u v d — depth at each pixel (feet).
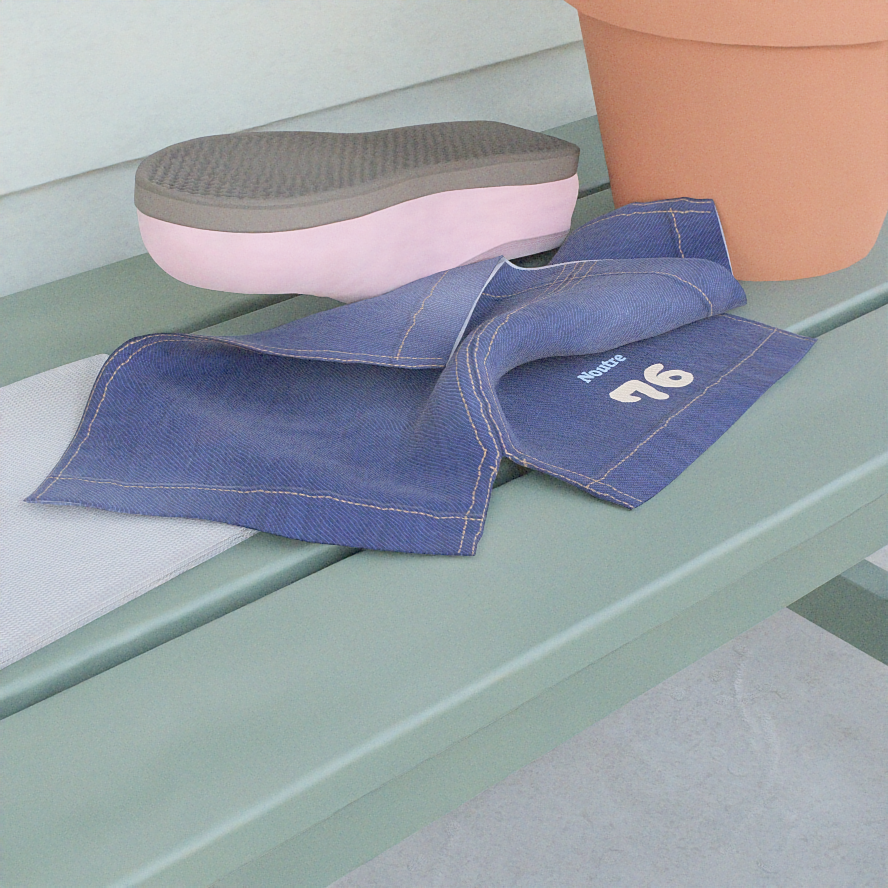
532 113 3.351
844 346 2.333
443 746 1.655
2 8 2.490
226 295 2.541
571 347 2.196
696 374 2.241
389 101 3.091
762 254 2.509
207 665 1.694
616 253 2.495
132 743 1.585
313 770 1.545
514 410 2.163
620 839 3.407
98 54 2.622
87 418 2.118
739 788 3.539
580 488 1.971
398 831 1.884
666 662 2.138
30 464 2.047
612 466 2.011
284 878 1.775
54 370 2.250
